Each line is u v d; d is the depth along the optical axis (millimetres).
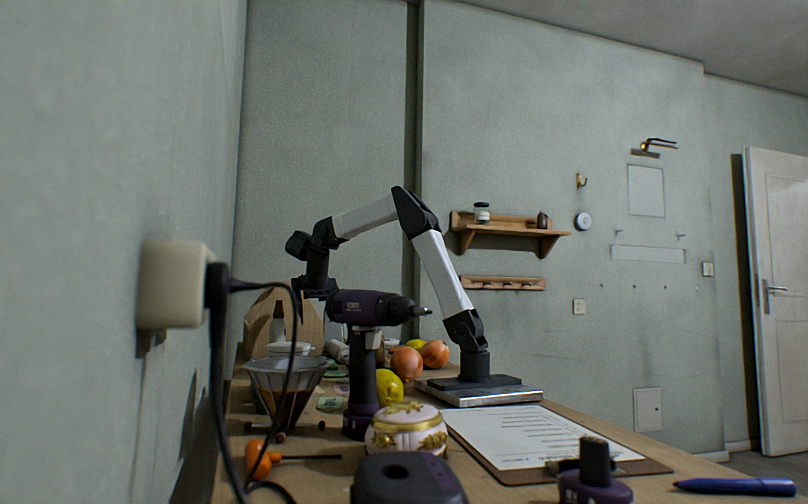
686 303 2724
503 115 2428
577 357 2429
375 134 2283
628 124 2715
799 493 2270
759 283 2878
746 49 2813
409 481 382
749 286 3060
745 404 2939
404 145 2329
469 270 2269
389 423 541
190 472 754
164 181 389
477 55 2411
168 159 402
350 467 548
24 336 157
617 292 2561
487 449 607
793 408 2873
